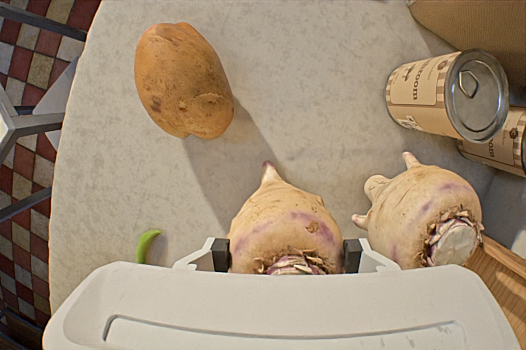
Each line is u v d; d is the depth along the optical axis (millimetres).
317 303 103
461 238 147
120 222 298
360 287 110
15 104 982
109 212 295
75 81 261
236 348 85
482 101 172
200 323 94
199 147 282
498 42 194
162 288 112
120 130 275
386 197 196
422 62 215
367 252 149
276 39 260
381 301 100
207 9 250
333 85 271
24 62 942
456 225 146
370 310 96
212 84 209
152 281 117
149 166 284
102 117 271
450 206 153
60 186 287
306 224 158
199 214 298
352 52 264
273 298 107
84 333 79
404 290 104
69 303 90
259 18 255
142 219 298
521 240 227
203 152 283
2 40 906
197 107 206
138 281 116
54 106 761
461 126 176
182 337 89
